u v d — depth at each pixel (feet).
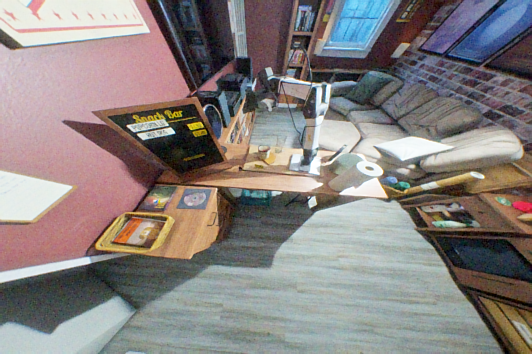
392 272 3.535
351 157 2.444
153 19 1.908
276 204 4.732
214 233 2.568
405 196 5.089
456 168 3.375
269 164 2.554
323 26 6.308
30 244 1.104
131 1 1.516
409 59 6.576
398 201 4.923
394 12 5.761
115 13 1.386
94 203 1.496
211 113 1.945
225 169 2.490
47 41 1.003
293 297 3.169
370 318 2.978
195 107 1.507
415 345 2.746
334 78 8.381
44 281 2.683
